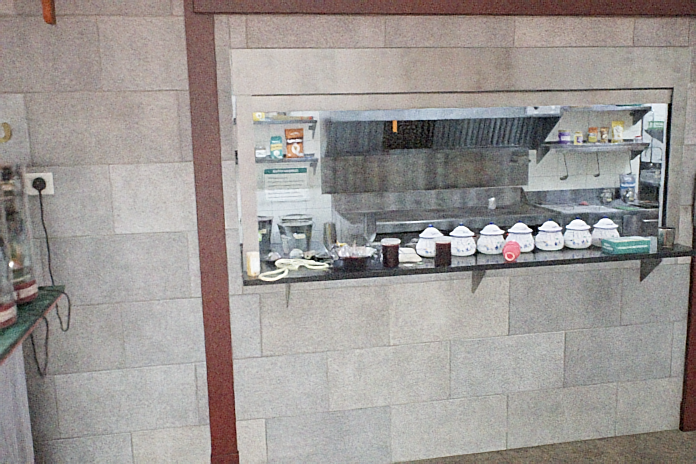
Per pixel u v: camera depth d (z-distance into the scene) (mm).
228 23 2887
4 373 2308
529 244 3283
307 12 2888
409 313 3255
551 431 3510
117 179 2903
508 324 3367
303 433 3254
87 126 2845
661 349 3553
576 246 3343
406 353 3286
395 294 3226
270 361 3164
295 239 5305
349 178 6026
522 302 3358
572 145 6095
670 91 3304
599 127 6414
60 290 2384
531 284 3351
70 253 2917
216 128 2916
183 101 2902
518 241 3282
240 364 3140
